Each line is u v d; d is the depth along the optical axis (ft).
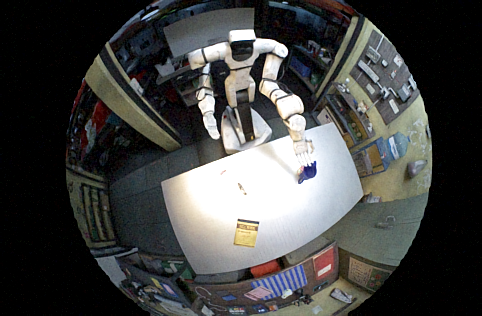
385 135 2.080
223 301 1.213
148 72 3.430
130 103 1.716
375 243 0.830
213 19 2.447
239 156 2.483
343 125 3.923
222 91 5.323
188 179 2.320
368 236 1.241
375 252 0.610
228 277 1.856
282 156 2.490
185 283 2.152
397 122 1.264
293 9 5.692
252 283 1.503
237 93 2.549
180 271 1.905
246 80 2.110
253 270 2.385
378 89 1.605
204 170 2.386
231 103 2.633
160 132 3.465
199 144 5.149
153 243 3.519
